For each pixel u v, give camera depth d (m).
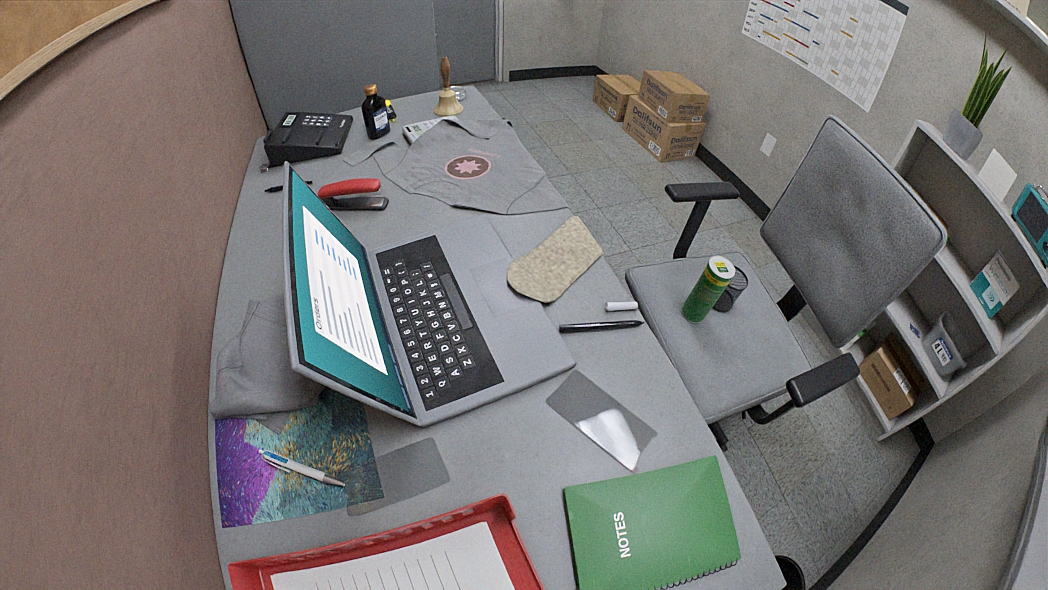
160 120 0.430
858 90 1.024
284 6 0.785
